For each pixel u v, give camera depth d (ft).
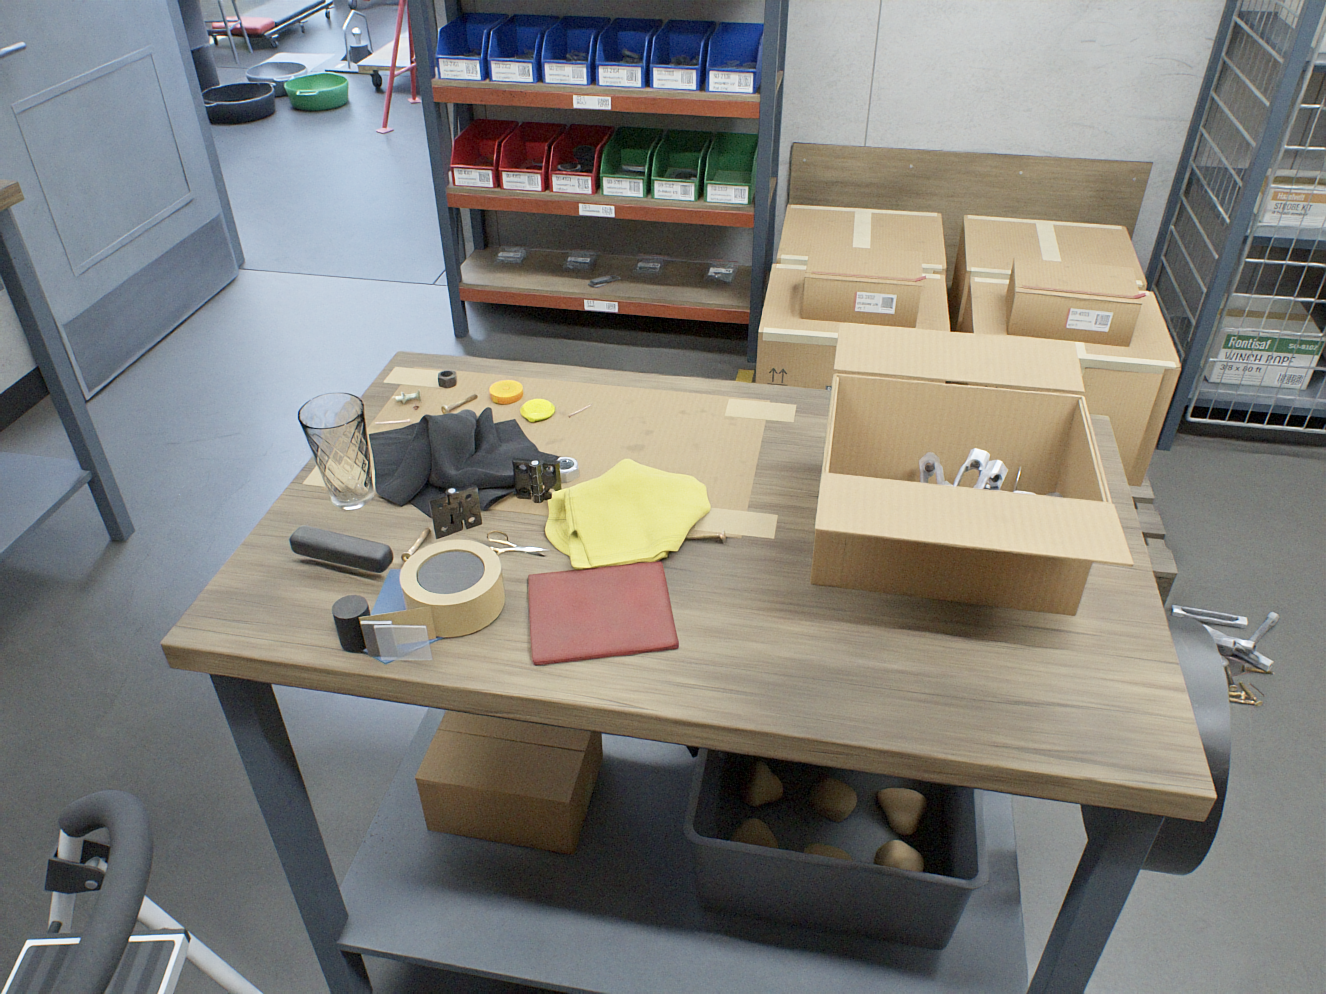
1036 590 3.806
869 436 4.381
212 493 9.244
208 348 11.392
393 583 4.004
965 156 10.324
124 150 10.593
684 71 9.480
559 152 10.538
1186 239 10.437
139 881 3.324
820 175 10.712
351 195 15.054
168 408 10.398
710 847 4.736
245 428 10.093
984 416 4.221
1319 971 5.659
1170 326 9.897
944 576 3.849
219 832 6.416
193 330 11.733
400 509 4.396
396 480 4.441
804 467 4.623
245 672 3.767
